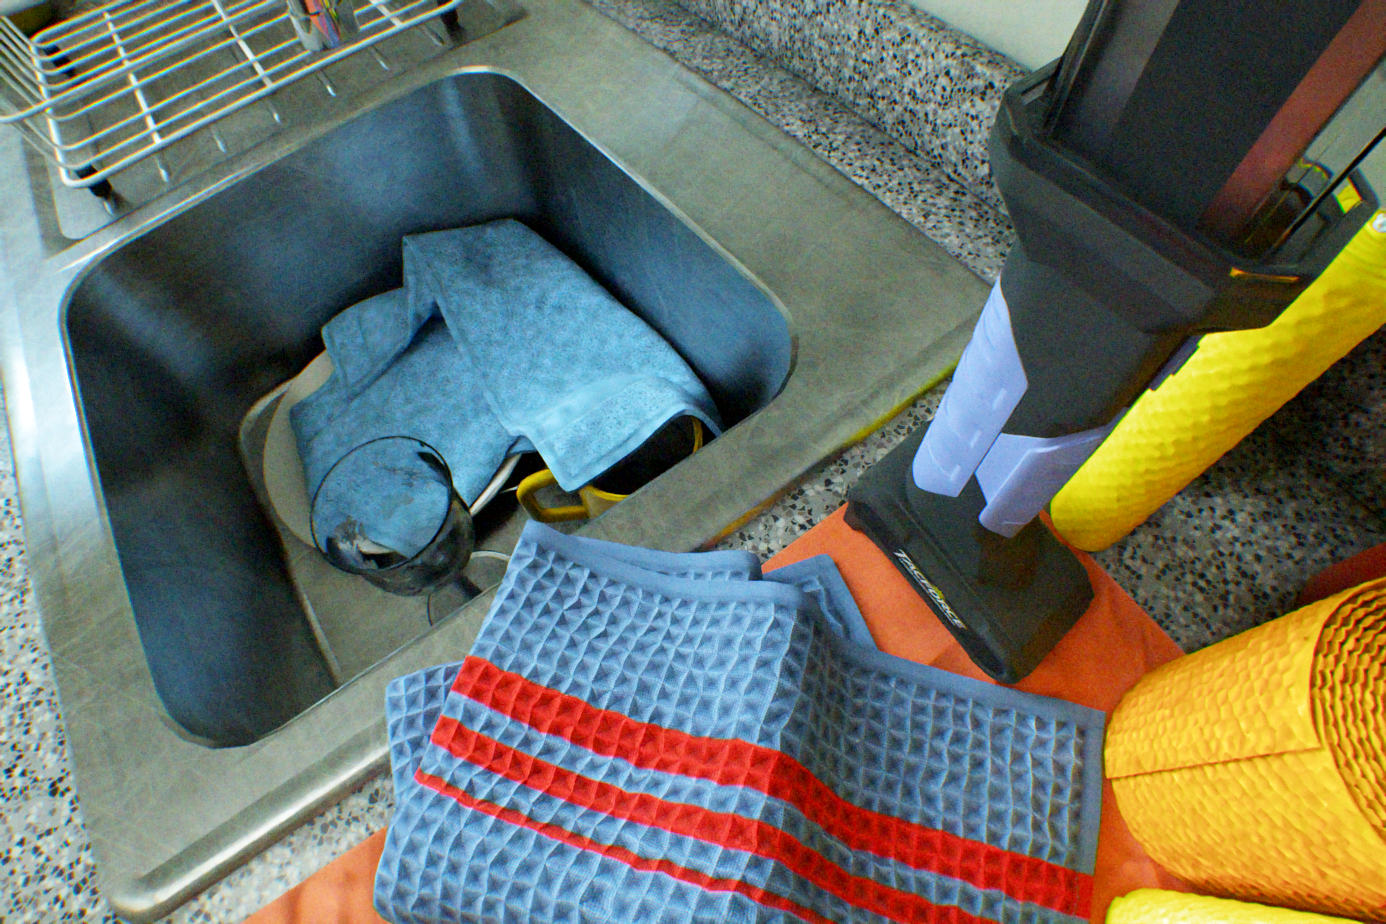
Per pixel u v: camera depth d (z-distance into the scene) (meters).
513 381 0.475
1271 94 0.081
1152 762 0.196
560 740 0.221
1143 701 0.216
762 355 0.369
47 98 0.455
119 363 0.405
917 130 0.367
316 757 0.242
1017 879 0.201
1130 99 0.096
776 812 0.191
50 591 0.279
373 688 0.254
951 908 0.192
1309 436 0.269
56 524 0.298
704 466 0.290
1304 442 0.272
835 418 0.296
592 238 0.482
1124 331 0.124
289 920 0.217
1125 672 0.240
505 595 0.253
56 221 0.421
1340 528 0.260
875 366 0.308
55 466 0.314
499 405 0.466
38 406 0.334
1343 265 0.135
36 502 0.303
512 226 0.547
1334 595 0.158
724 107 0.404
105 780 0.240
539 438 0.386
